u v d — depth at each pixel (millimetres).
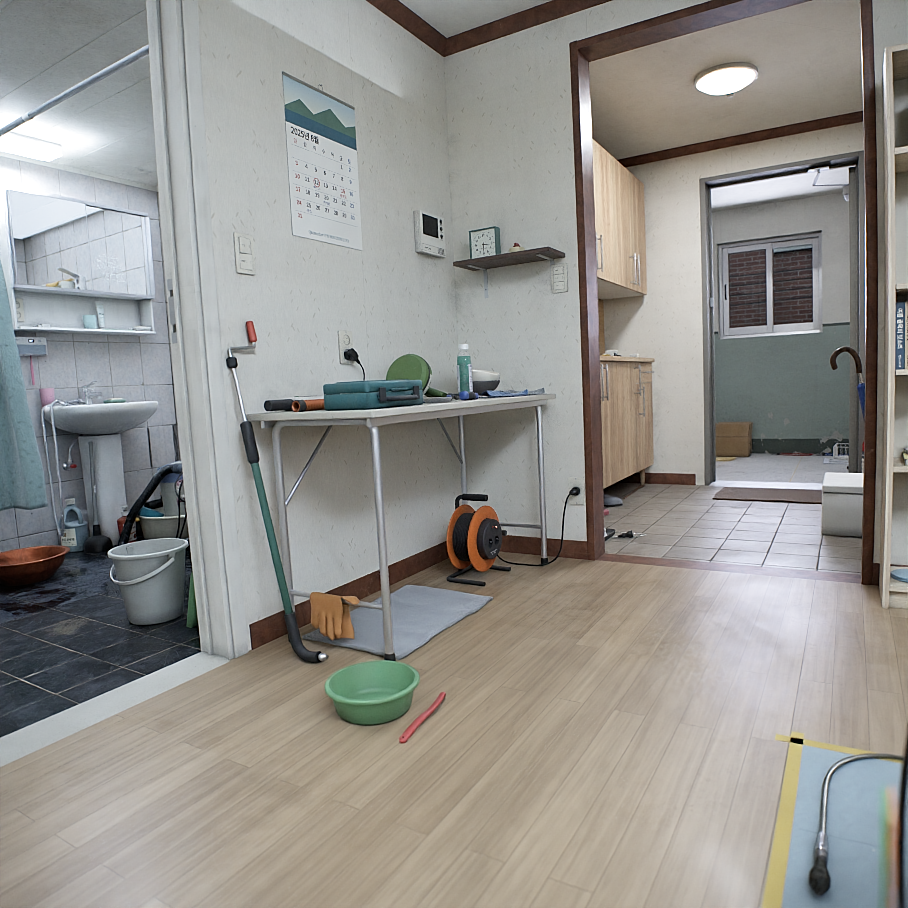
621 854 1048
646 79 3306
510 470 2978
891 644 1779
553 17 2611
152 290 3845
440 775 1301
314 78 2198
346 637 1957
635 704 1546
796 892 938
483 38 2772
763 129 4049
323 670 1831
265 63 2010
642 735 1407
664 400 4639
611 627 2042
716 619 2055
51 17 2123
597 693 1613
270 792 1267
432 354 2854
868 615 2002
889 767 1223
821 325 5865
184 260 1818
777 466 5279
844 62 3151
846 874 964
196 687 1753
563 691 1634
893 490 2218
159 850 1105
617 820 1134
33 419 3412
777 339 5989
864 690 1533
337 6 2287
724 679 1644
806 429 5955
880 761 1245
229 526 1917
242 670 1853
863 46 2090
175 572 2292
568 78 2622
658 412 4671
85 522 3512
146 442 3989
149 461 4009
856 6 2640
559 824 1133
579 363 2750
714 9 2312
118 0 2066
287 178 2104
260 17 1986
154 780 1319
